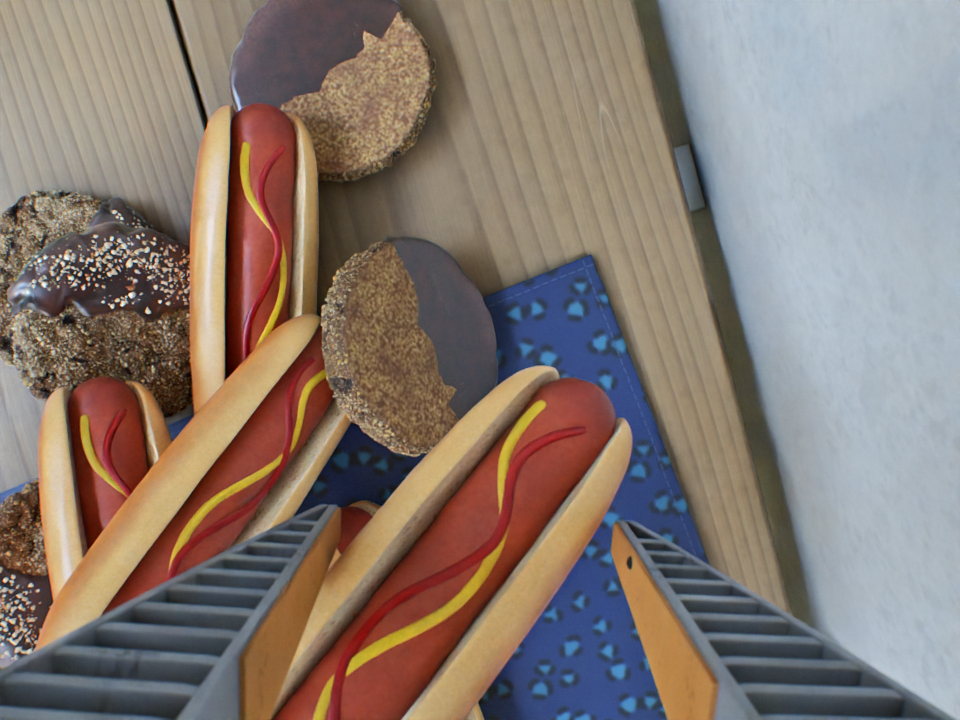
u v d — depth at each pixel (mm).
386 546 186
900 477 252
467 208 325
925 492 239
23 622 266
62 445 260
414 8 318
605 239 328
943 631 251
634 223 328
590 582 335
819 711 117
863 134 218
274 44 301
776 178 280
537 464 195
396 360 275
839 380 276
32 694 107
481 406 205
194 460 246
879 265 230
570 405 201
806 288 281
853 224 237
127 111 318
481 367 306
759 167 291
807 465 325
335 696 173
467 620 186
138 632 125
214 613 135
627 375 329
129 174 320
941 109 183
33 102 316
